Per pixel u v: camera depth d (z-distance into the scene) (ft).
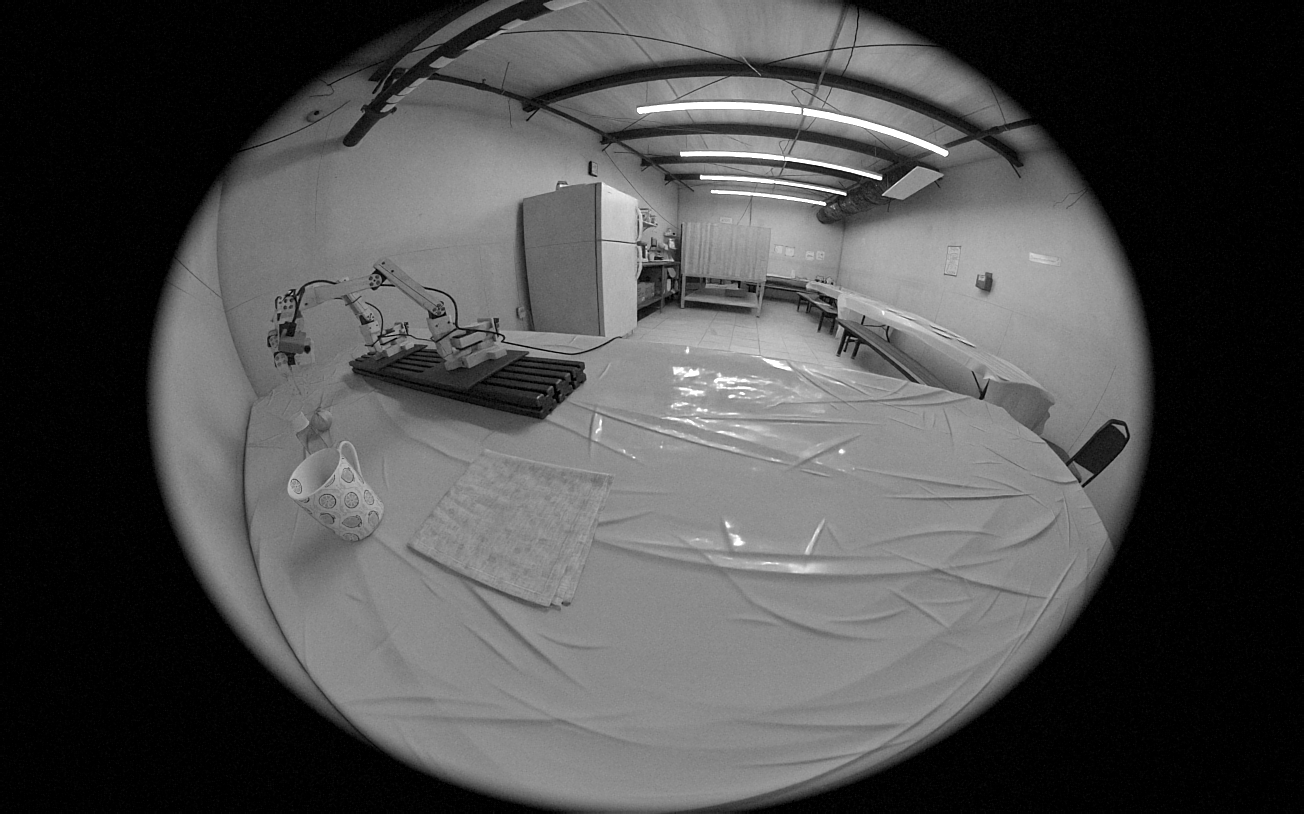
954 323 5.846
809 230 17.389
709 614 0.456
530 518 0.690
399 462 0.836
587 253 6.331
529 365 1.407
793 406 1.297
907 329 4.708
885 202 7.330
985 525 0.452
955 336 4.391
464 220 4.559
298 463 0.650
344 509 0.429
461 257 4.998
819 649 0.312
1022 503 0.431
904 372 4.580
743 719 0.168
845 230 15.940
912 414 1.207
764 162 9.521
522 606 0.447
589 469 0.912
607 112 5.067
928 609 0.293
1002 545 0.332
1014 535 0.330
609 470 0.912
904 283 9.075
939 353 6.833
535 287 7.350
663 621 0.443
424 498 0.705
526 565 0.550
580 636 0.394
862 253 13.535
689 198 18.787
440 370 1.322
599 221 5.720
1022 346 2.790
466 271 5.308
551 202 5.632
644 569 0.580
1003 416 1.073
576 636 0.393
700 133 6.445
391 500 0.660
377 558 0.443
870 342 6.163
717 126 6.094
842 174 8.399
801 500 0.769
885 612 0.347
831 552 0.573
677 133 6.594
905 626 0.280
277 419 0.907
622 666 0.328
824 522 0.676
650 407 1.278
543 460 0.940
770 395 1.396
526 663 0.302
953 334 4.612
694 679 0.293
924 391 1.380
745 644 0.368
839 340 10.678
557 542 0.627
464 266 5.191
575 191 5.319
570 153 6.448
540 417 1.154
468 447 0.971
